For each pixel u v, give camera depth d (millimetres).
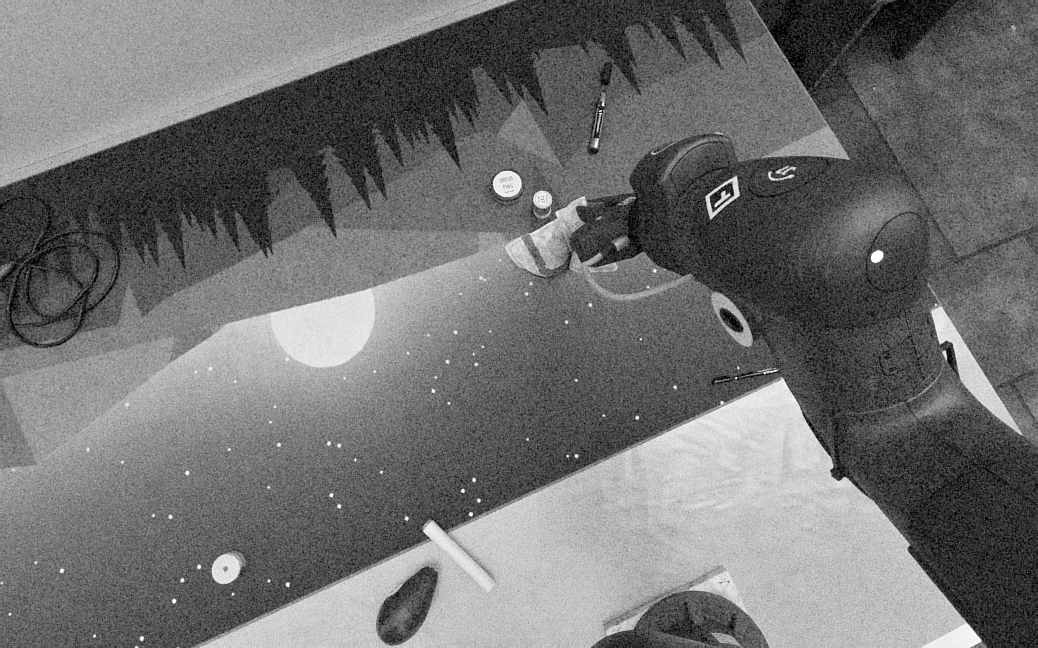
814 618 652
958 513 205
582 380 719
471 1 854
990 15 1706
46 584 660
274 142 803
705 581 646
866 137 1604
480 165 794
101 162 795
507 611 654
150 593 657
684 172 302
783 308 231
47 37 632
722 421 707
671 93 823
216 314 740
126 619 651
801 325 237
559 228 626
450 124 810
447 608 654
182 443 700
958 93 1639
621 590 659
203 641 645
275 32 756
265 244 765
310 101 819
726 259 248
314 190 784
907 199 201
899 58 1656
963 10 1711
